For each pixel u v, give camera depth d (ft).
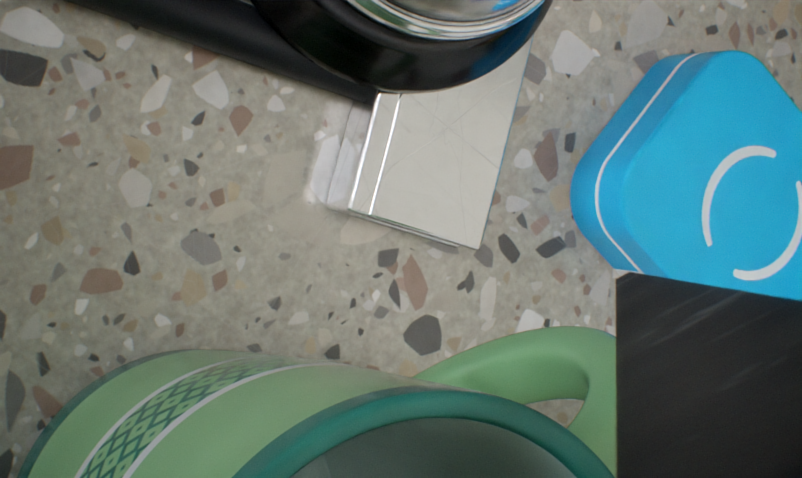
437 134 1.160
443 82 1.133
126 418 0.947
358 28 1.085
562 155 1.259
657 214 1.217
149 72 1.096
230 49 1.093
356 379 0.851
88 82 1.077
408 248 1.199
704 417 0.319
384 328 1.193
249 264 1.139
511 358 1.072
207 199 1.121
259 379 0.897
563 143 1.259
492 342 1.096
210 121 1.119
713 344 0.366
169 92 1.104
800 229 1.286
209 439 0.833
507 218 1.238
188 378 0.958
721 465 0.287
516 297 1.246
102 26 1.079
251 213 1.137
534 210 1.250
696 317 0.399
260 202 1.140
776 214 1.272
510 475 0.924
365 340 1.186
